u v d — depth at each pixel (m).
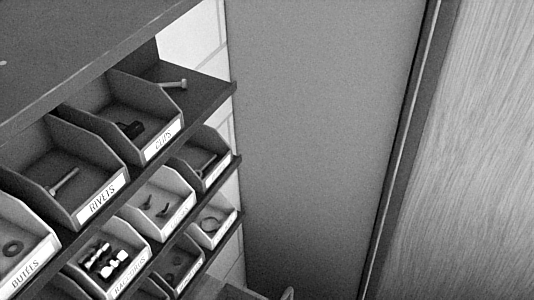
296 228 1.517
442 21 0.827
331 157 1.235
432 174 1.067
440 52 0.865
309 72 1.094
